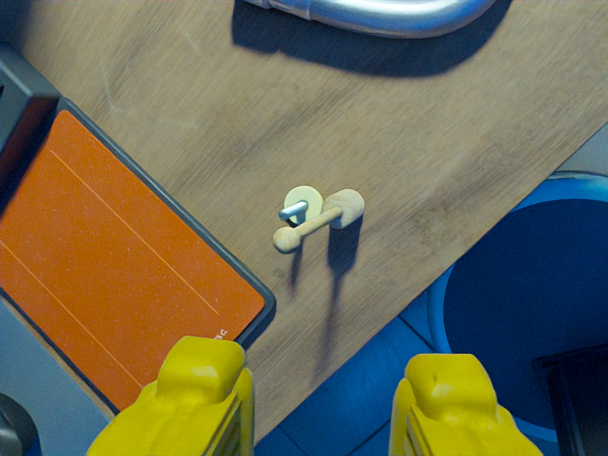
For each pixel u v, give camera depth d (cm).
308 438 125.4
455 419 10.2
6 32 40.8
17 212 42.2
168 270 38.5
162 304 39.2
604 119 28.9
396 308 34.5
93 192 39.5
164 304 39.1
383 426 118.8
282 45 33.9
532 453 9.6
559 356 83.8
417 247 33.4
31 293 43.2
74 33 38.8
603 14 28.1
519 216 82.8
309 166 34.7
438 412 10.3
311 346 36.9
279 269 36.7
